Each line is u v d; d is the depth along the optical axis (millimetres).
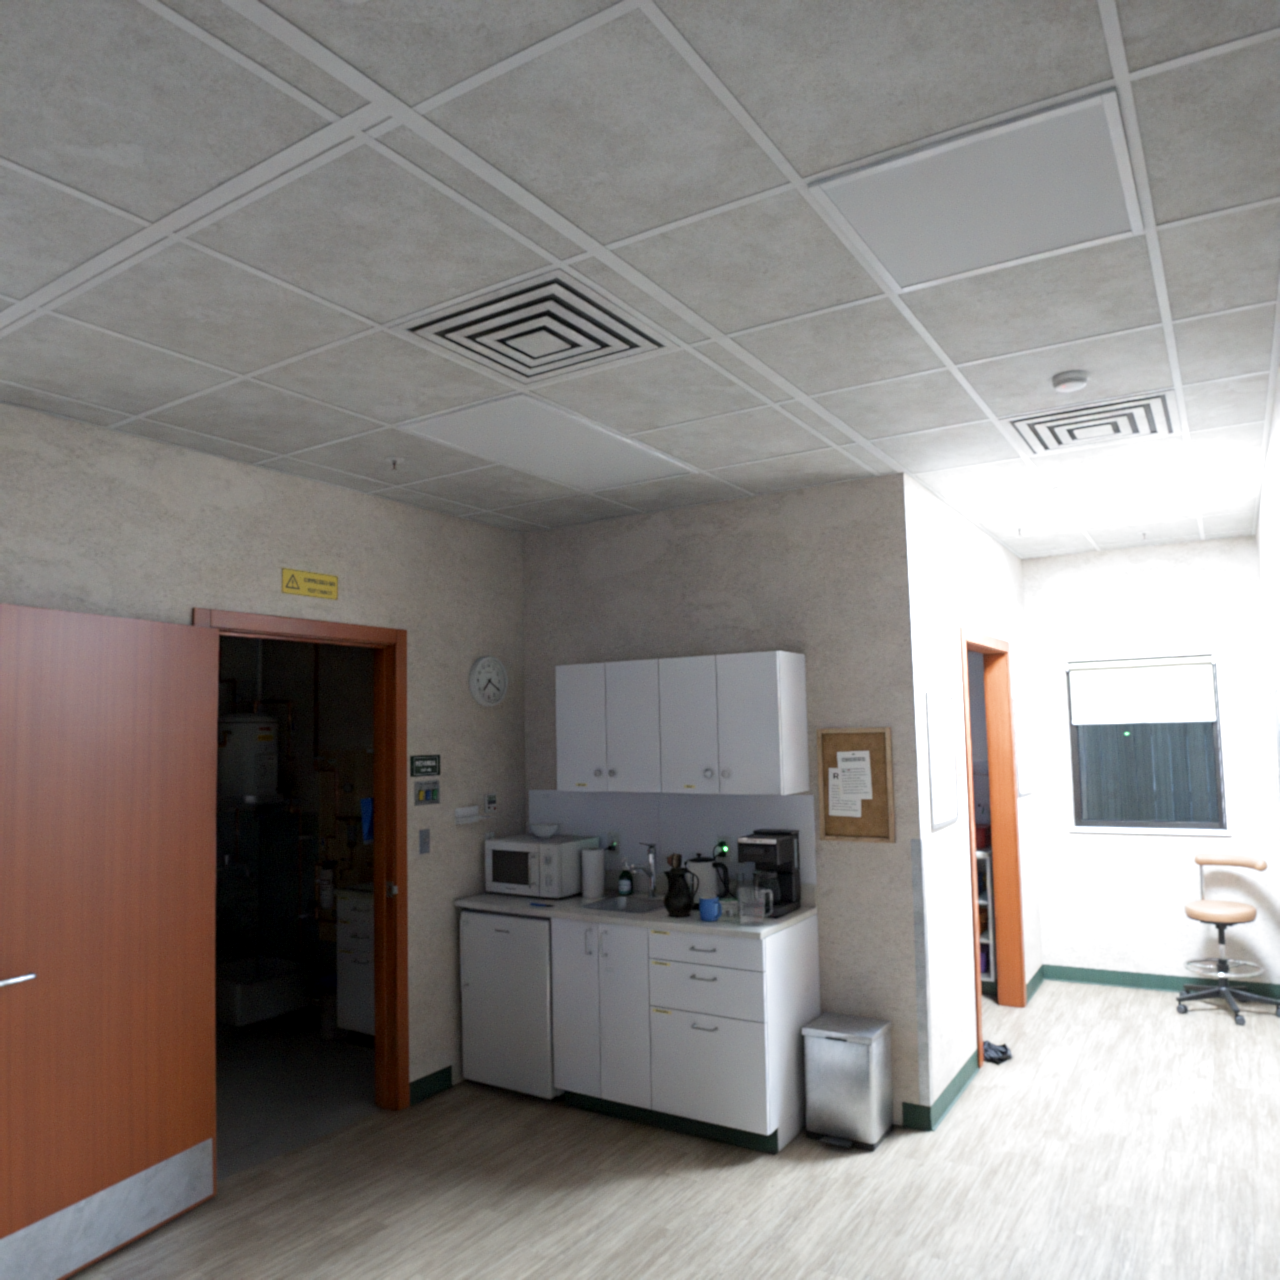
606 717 4570
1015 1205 3259
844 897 4194
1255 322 2619
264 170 1831
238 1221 3250
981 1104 4173
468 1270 2946
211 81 1569
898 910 4061
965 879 4624
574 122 1719
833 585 4324
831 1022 3991
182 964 3366
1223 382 3099
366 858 5807
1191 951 5748
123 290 2312
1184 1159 3536
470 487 4314
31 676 2903
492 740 5000
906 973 4022
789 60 1561
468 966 4580
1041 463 4079
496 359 2791
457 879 4706
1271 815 5573
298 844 6184
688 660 4349
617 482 4252
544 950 4342
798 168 1878
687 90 1635
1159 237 2150
